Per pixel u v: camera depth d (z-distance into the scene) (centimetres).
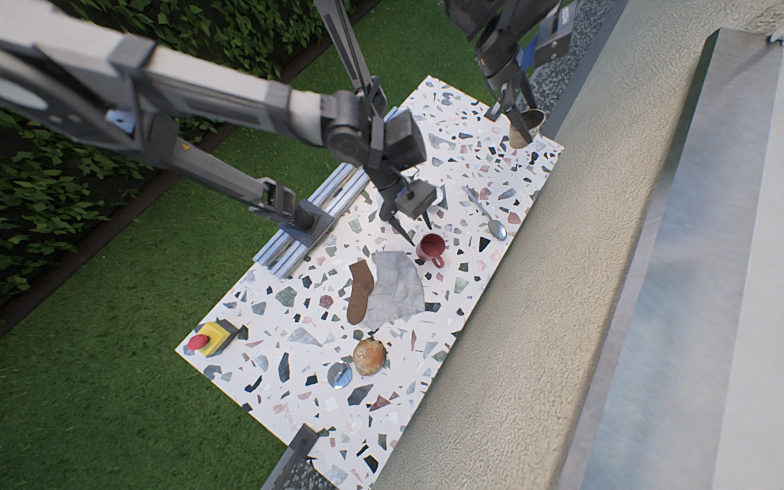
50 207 102.5
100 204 117.2
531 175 66.7
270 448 103.3
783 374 22.0
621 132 61.6
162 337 114.1
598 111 85.9
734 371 24.8
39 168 93.0
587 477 22.8
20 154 88.5
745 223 30.8
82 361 109.3
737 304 27.3
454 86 173.3
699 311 27.4
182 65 15.5
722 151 35.2
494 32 27.5
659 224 31.8
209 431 104.0
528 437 33.6
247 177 32.8
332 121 19.7
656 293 28.5
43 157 95.5
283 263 51.9
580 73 159.3
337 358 50.1
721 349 25.8
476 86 173.7
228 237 130.5
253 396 47.3
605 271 38.9
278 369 48.9
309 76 168.8
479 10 25.3
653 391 24.9
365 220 59.9
